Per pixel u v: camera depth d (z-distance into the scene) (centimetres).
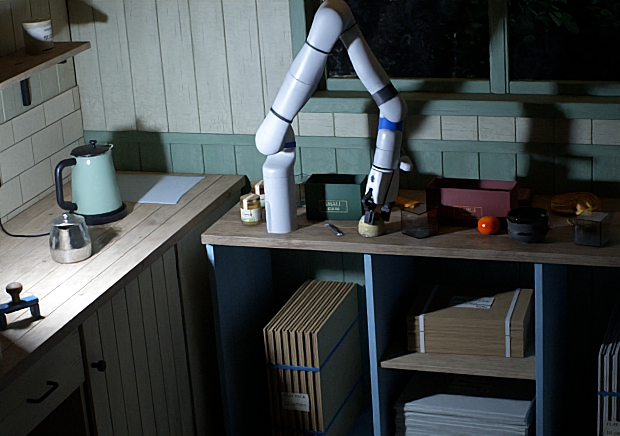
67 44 421.3
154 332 389.8
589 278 419.1
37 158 433.1
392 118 376.1
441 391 414.9
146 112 451.9
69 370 342.7
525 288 427.5
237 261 424.7
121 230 401.3
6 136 414.7
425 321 401.1
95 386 356.5
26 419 323.2
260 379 448.6
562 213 394.7
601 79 527.3
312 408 416.2
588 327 424.6
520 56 499.4
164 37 440.5
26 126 425.7
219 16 431.4
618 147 401.6
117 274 366.6
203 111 444.6
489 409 401.0
